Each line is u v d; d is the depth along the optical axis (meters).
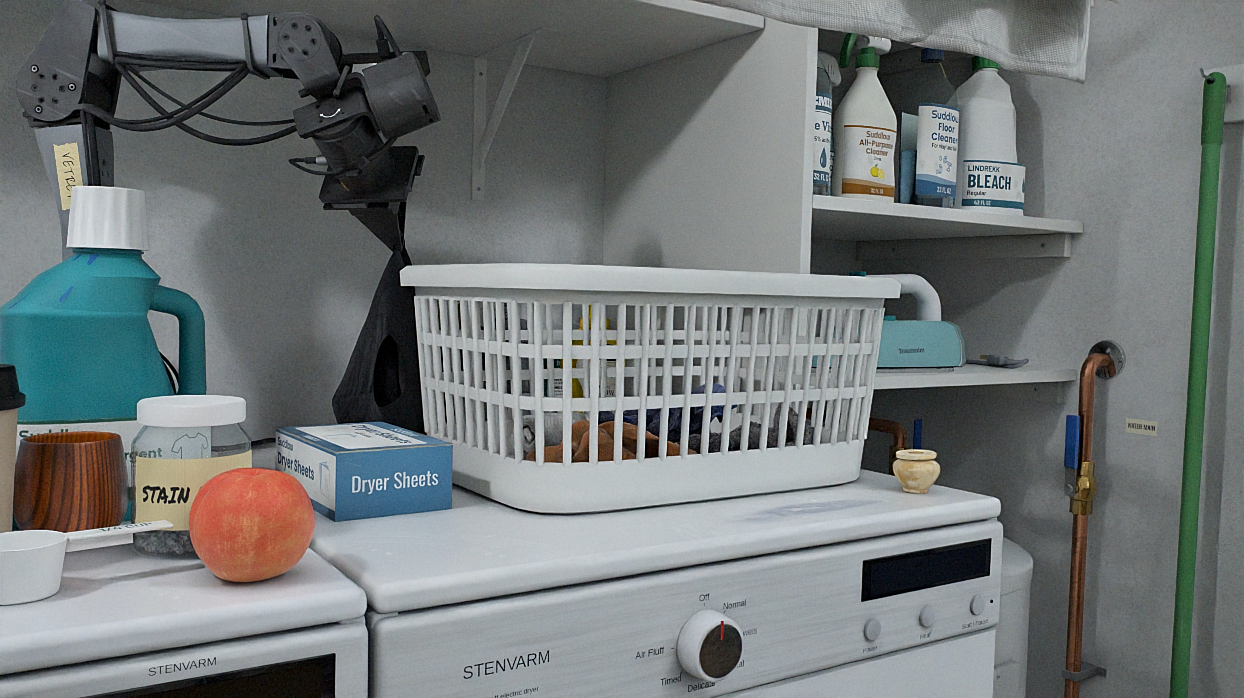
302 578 0.712
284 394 1.429
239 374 1.394
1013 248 1.729
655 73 1.573
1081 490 1.573
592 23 1.350
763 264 1.366
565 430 0.915
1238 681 1.448
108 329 0.850
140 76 1.020
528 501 0.933
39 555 0.641
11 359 0.825
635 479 0.955
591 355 0.914
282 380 1.427
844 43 1.455
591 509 0.936
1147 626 1.558
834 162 1.468
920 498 1.056
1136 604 1.572
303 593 0.677
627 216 1.641
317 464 0.919
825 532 0.929
